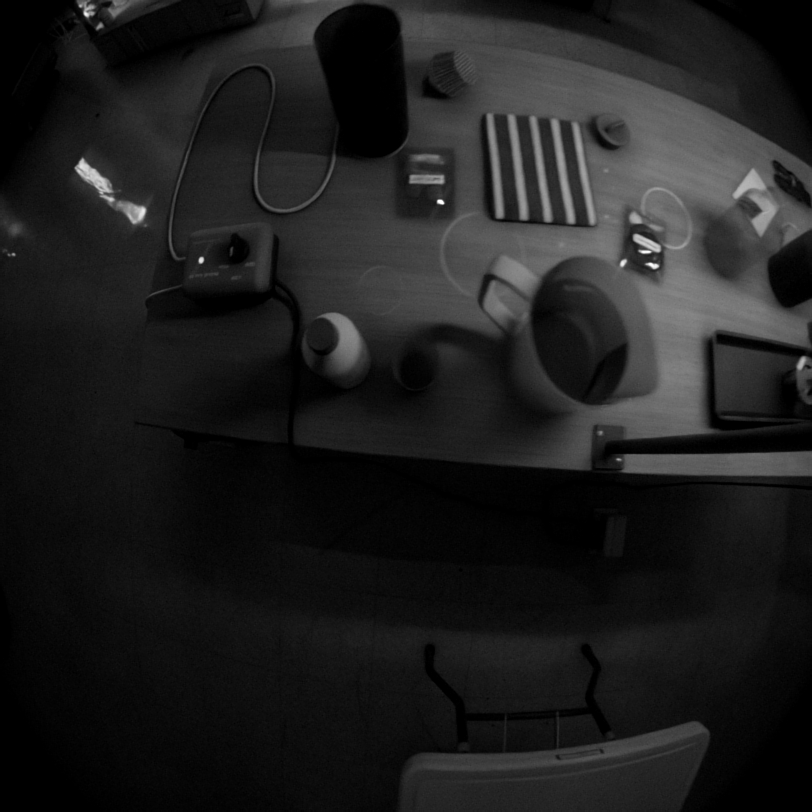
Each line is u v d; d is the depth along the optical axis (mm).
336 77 438
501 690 1281
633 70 1437
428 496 1350
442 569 1329
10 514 1444
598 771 560
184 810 1283
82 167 1562
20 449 1463
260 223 539
